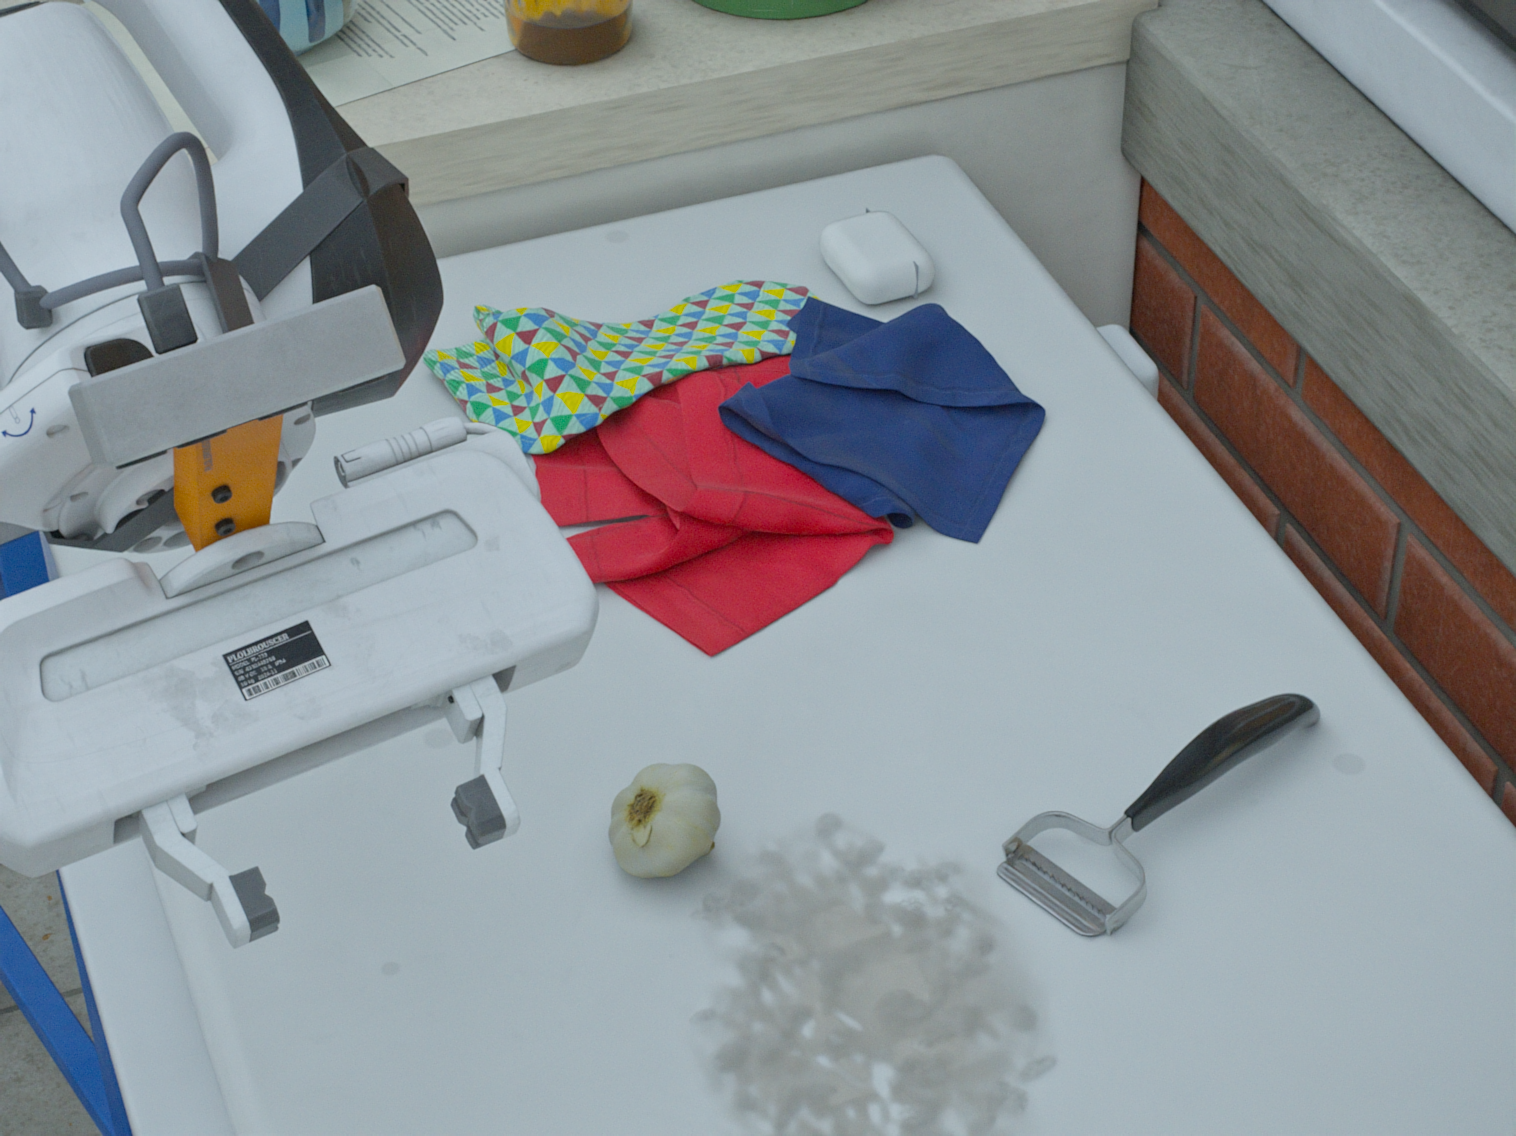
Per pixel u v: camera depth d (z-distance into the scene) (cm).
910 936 115.5
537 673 95.6
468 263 153.4
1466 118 146.2
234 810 121.6
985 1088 109.5
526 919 116.6
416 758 123.9
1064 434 141.0
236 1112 109.9
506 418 140.9
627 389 140.6
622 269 152.7
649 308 149.9
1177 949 114.8
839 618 130.6
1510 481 137.0
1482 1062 110.1
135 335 90.7
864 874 118.2
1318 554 162.2
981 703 126.1
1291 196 150.7
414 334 106.7
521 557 94.6
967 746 124.0
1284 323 154.7
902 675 127.6
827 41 158.7
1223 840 119.4
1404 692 155.6
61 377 86.9
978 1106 108.6
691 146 157.9
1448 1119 108.0
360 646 92.2
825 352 142.3
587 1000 113.2
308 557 93.1
